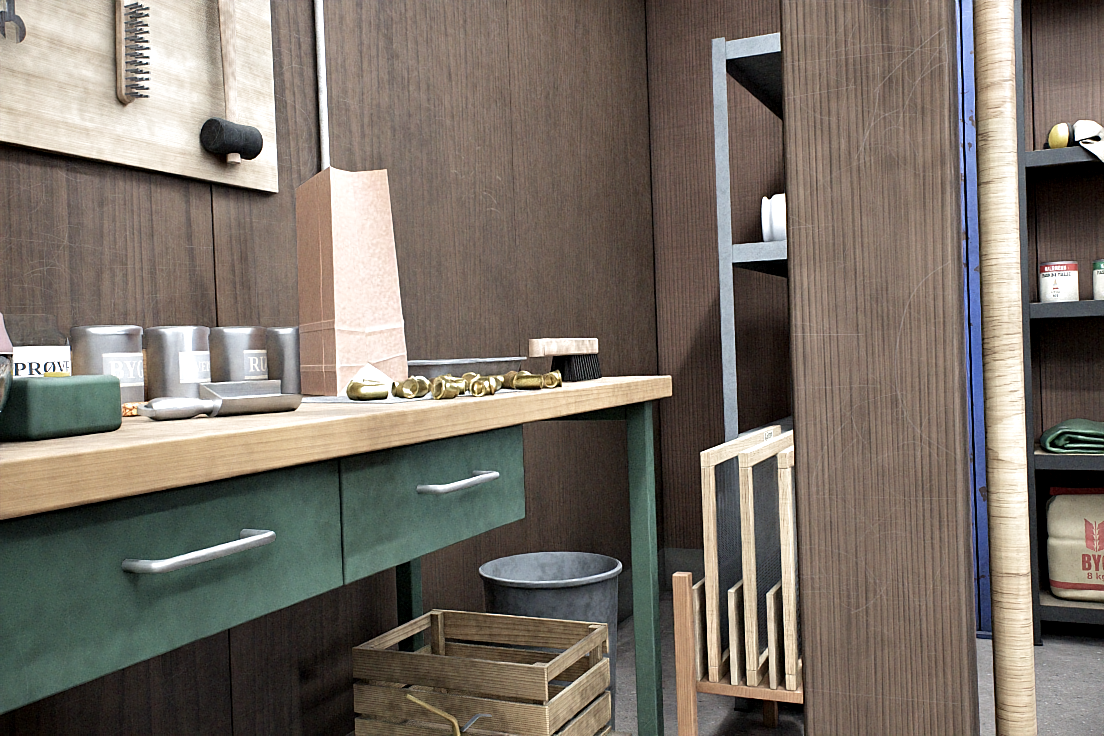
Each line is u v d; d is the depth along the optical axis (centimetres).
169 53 165.0
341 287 148.5
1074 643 304.2
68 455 71.8
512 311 276.6
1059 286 304.7
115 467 75.4
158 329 145.3
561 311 306.0
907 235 75.6
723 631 197.2
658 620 192.2
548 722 168.6
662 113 381.2
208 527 87.6
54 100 145.2
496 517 134.8
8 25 139.1
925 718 76.0
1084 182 324.5
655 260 383.8
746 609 185.3
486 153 265.7
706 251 375.6
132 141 157.6
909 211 75.5
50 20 145.1
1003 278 77.0
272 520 95.0
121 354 135.2
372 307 152.2
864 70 76.6
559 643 196.7
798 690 182.3
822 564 78.8
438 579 238.2
